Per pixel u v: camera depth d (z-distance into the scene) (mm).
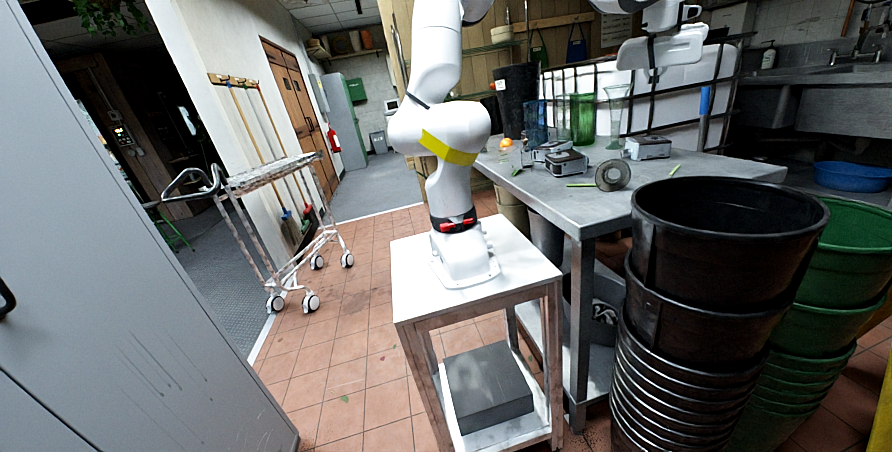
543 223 1449
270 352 1644
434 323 631
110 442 511
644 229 481
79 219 561
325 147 4827
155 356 650
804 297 542
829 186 1811
